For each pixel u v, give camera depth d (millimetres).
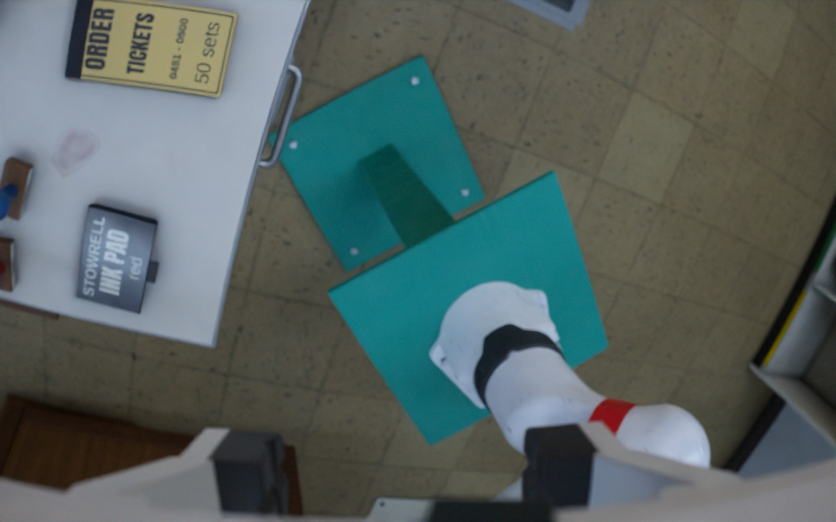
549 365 634
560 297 824
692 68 1599
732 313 2166
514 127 1544
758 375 2453
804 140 1867
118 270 495
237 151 494
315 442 1867
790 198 1978
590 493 86
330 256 1576
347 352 1733
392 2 1308
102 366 1531
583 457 86
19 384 1473
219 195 507
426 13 1341
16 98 406
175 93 454
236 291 1546
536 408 590
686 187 1799
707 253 1964
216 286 546
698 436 487
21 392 1486
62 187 457
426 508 2165
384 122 1433
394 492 2083
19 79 400
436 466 2072
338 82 1367
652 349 2107
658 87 1600
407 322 773
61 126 433
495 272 774
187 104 461
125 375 1566
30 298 492
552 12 1416
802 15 1610
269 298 1583
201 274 536
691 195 1820
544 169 1627
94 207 463
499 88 1482
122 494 67
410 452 2001
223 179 501
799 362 2370
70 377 1515
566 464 86
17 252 468
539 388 603
